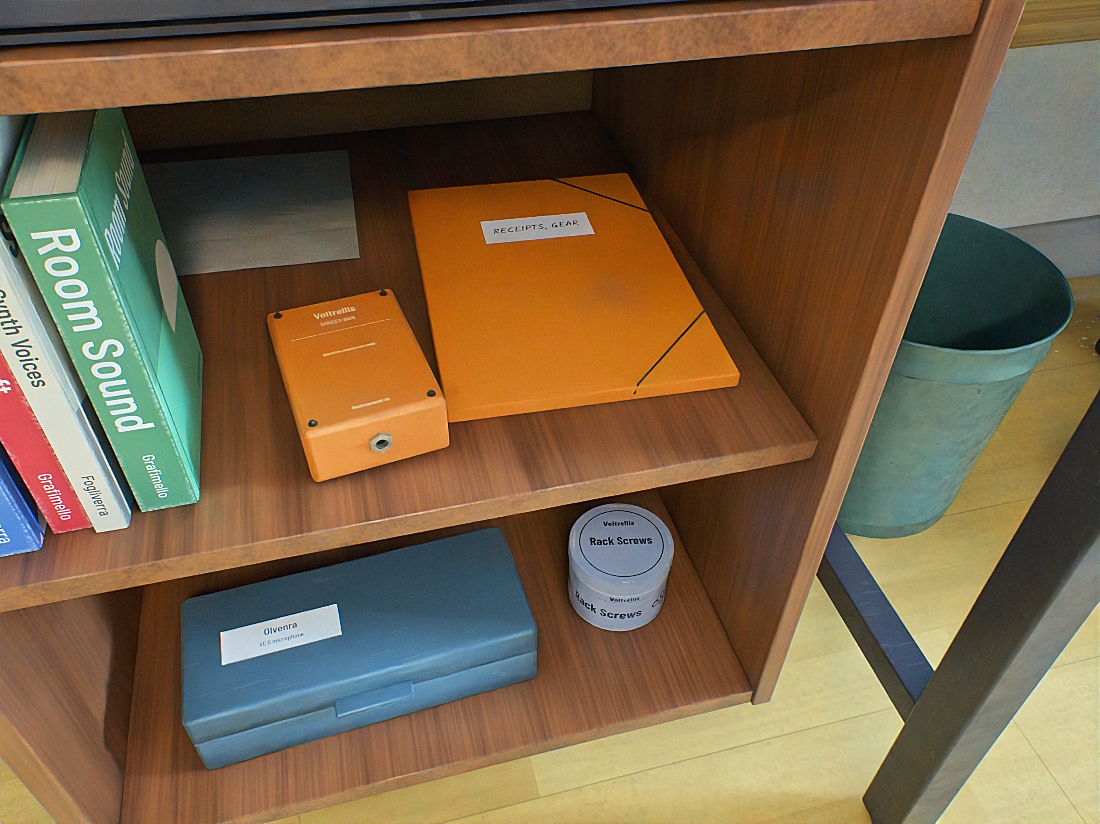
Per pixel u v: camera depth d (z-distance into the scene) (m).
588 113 0.920
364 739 0.708
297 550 0.508
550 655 0.767
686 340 0.620
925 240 0.447
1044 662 0.541
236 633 0.694
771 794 0.753
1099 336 1.238
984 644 0.547
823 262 0.526
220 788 0.677
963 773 0.640
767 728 0.796
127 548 0.491
